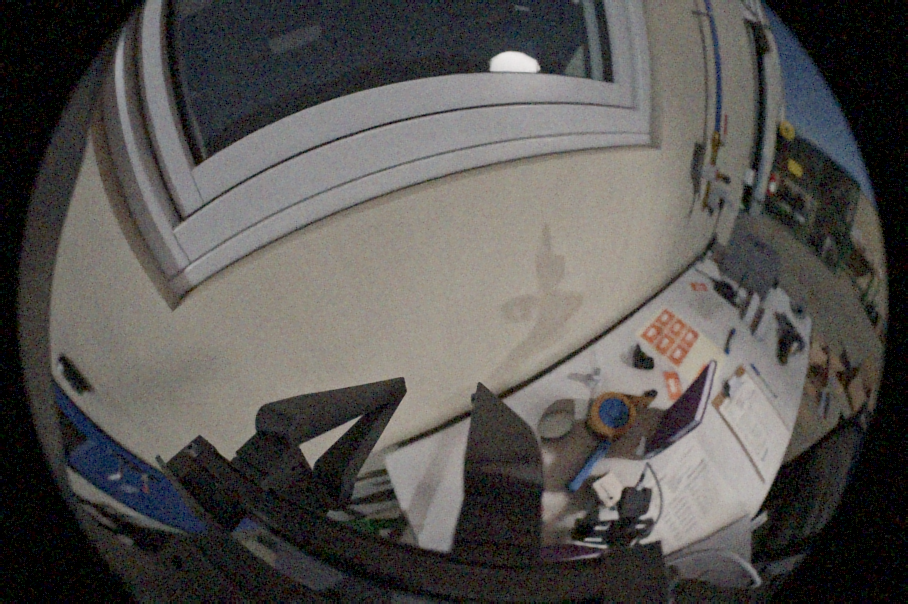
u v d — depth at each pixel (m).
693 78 0.300
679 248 0.721
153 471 0.278
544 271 0.450
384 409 0.120
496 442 0.063
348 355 0.373
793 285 1.280
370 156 0.259
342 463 0.093
